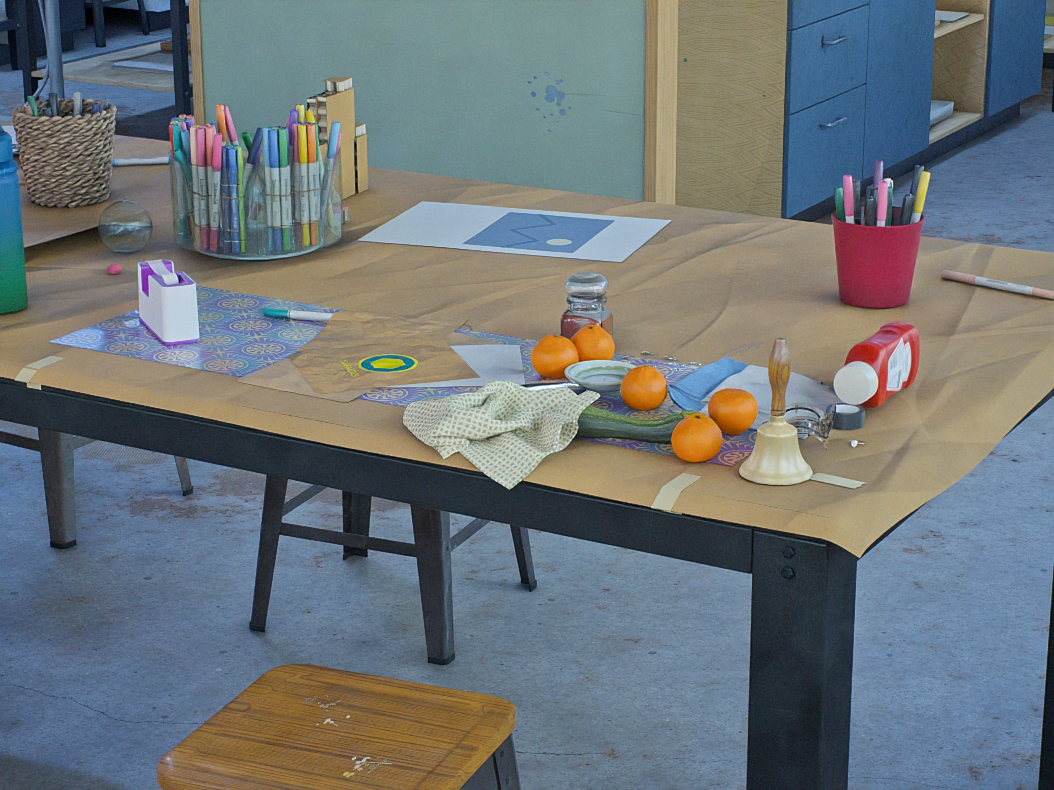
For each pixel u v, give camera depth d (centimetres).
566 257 359.8
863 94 758.5
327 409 290.5
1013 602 462.0
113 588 470.5
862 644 443.2
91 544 493.2
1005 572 476.7
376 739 261.1
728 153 723.5
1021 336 319.3
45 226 375.4
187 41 928.2
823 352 312.6
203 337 319.9
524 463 271.2
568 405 278.3
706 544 263.5
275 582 473.1
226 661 436.9
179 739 406.3
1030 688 424.5
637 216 385.3
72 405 306.4
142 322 326.4
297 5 660.9
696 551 264.4
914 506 264.4
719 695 422.2
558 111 627.8
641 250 364.2
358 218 384.7
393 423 285.3
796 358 310.1
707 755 399.8
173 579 474.8
